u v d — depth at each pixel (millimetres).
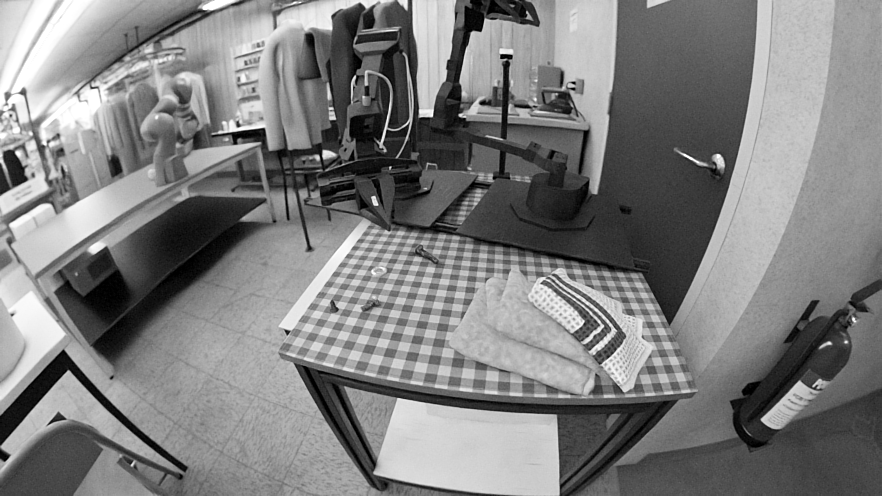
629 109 1039
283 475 802
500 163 1010
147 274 1440
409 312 489
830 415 550
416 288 542
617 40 1068
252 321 1485
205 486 686
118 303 1177
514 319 380
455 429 803
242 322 1471
